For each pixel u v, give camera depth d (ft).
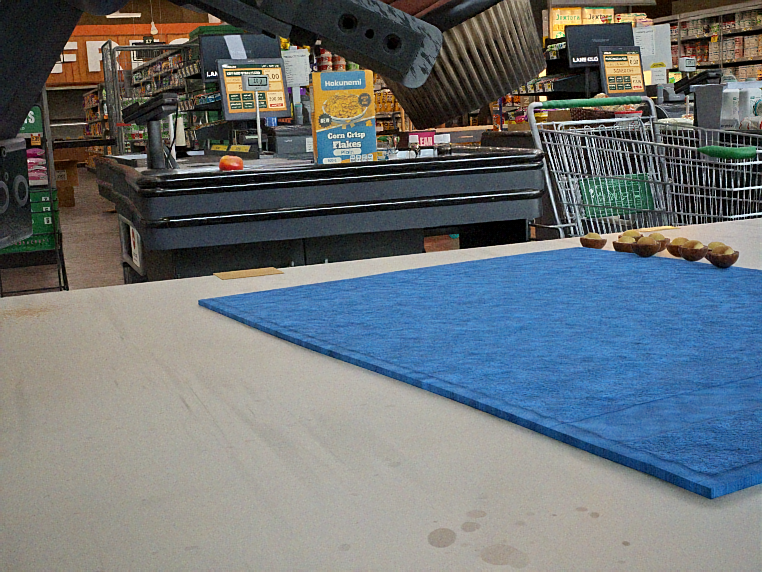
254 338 2.174
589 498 1.188
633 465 1.271
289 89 17.331
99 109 74.571
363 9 1.092
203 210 8.331
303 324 2.224
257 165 11.324
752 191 11.715
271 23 1.045
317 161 10.281
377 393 1.688
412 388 1.707
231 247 9.217
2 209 1.301
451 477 1.281
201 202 8.317
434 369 1.770
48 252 25.985
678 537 1.068
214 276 3.098
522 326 2.070
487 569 1.019
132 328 2.358
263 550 1.094
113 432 1.552
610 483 1.231
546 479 1.256
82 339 2.264
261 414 1.604
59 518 1.217
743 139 11.398
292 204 8.525
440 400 1.627
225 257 9.210
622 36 18.738
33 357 2.108
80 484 1.331
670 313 2.116
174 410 1.655
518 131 16.911
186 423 1.578
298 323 2.238
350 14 1.100
